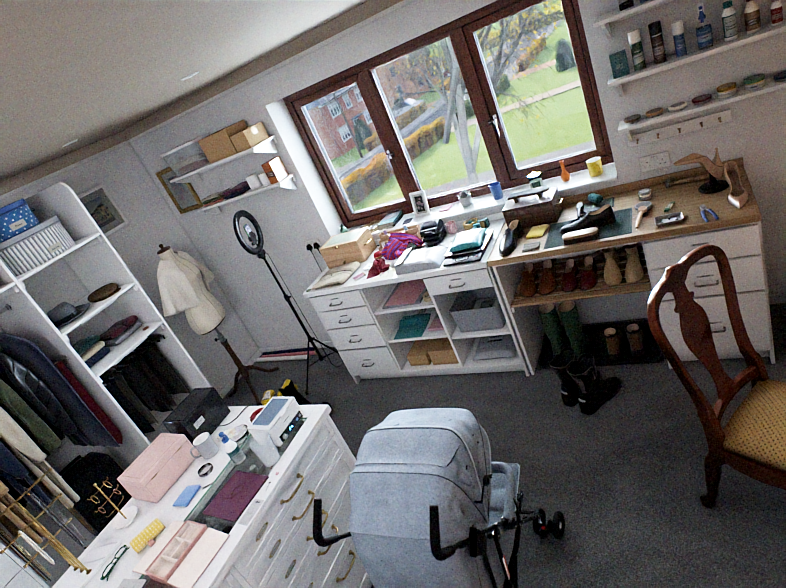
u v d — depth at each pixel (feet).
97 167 13.456
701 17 7.652
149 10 3.118
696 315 6.459
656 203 8.950
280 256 14.494
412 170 12.292
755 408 6.416
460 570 5.161
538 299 10.042
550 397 10.207
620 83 8.404
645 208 8.665
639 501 7.654
